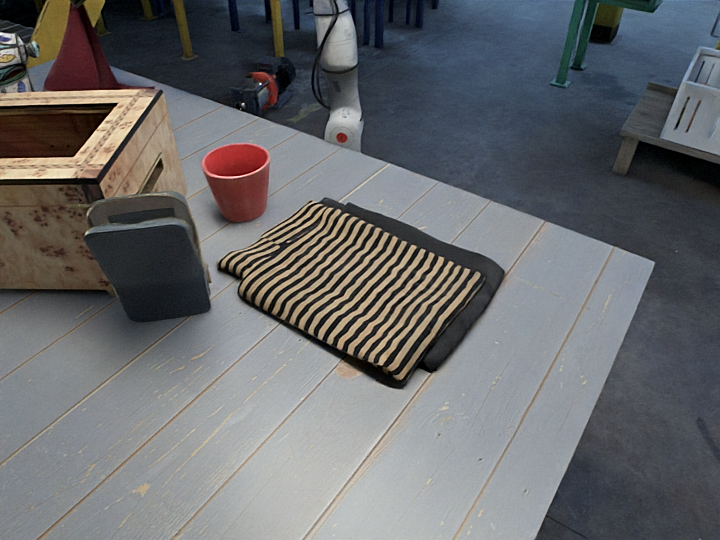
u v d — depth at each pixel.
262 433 0.569
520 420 0.580
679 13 4.287
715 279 1.791
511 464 0.541
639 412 1.394
